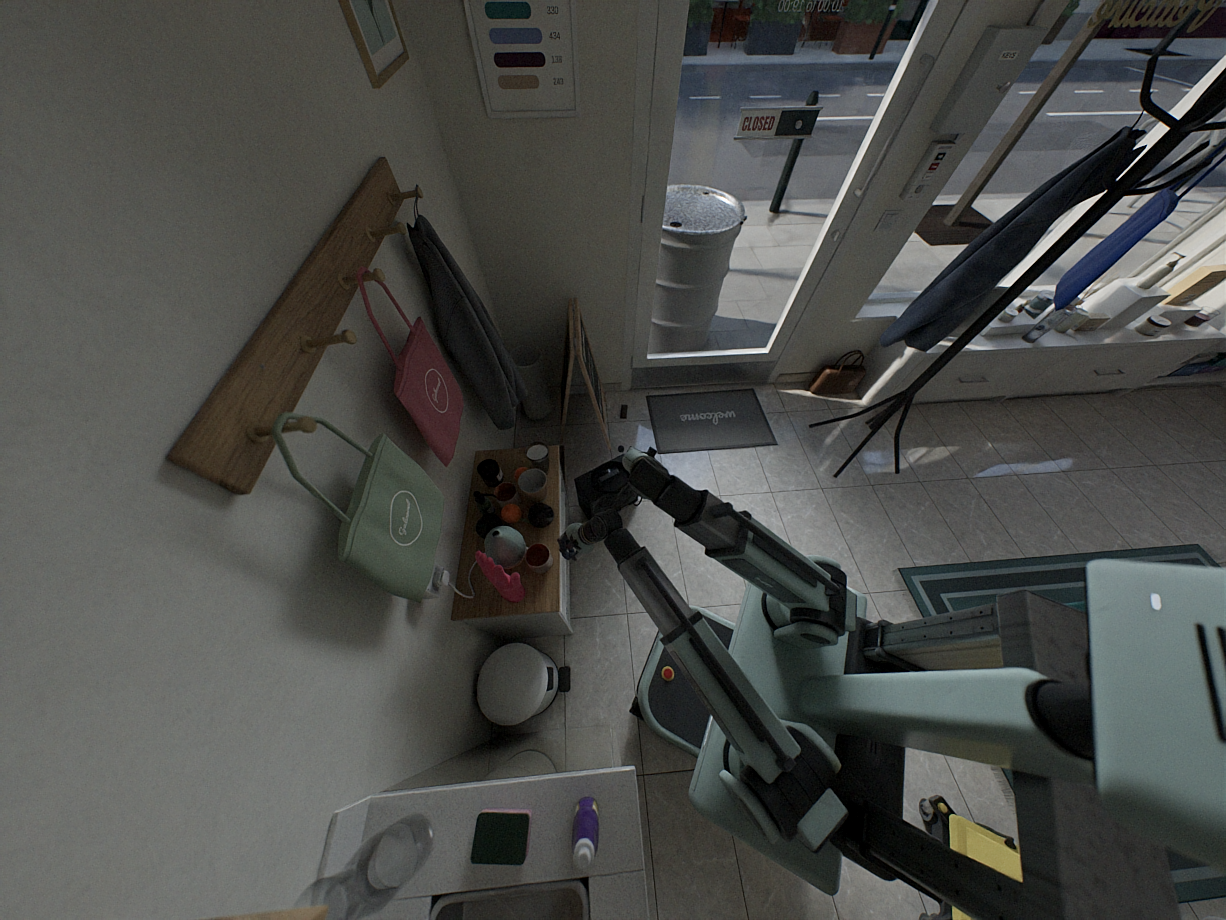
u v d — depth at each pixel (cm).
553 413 234.1
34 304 30.1
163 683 37.1
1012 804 132.5
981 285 130.4
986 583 175.7
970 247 133.7
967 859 46.1
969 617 59.7
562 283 177.2
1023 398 243.5
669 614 70.3
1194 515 196.7
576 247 163.2
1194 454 219.0
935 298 141.7
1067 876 37.0
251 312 49.8
